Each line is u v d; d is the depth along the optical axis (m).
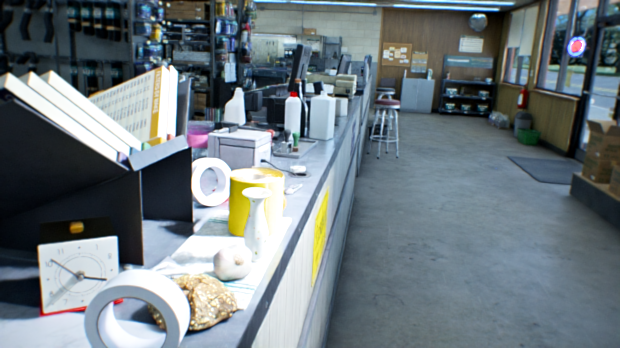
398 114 11.434
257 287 0.730
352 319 2.447
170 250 0.846
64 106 0.663
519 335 2.374
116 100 1.003
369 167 5.822
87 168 0.705
